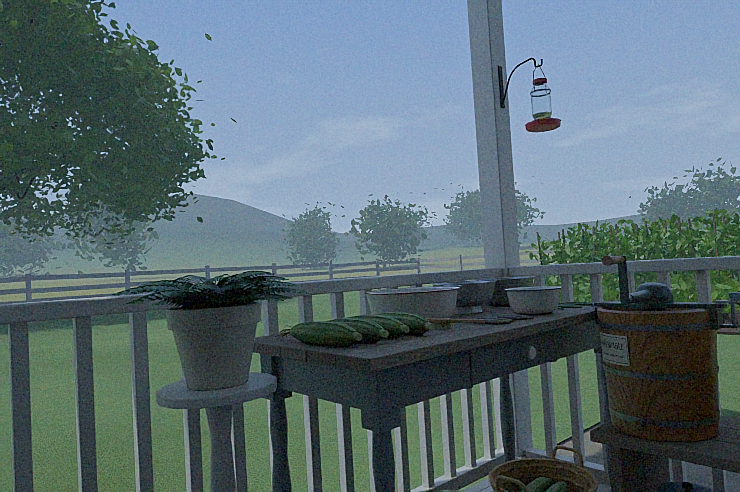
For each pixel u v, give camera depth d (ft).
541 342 4.832
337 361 3.507
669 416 4.384
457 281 6.708
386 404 3.472
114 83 49.486
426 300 4.830
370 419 3.491
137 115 50.056
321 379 4.016
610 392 4.824
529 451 7.048
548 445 6.856
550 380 6.888
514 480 5.306
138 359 4.084
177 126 64.332
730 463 3.971
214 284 3.400
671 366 4.370
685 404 4.356
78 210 70.094
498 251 7.235
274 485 4.497
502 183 7.235
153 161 52.429
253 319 3.479
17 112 42.993
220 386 3.382
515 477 6.192
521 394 7.186
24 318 3.550
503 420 6.687
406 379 3.693
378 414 3.430
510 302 5.265
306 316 5.130
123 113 54.308
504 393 6.695
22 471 3.548
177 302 3.418
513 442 6.671
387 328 4.042
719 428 4.657
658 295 4.680
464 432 6.667
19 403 3.563
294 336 4.165
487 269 6.961
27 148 40.819
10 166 38.697
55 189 41.841
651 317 4.414
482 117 7.397
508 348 4.490
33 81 45.259
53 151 43.931
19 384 3.571
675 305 4.601
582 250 38.809
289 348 3.958
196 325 3.280
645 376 4.455
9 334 3.580
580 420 6.571
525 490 5.222
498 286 6.185
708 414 4.396
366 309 5.638
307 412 5.102
